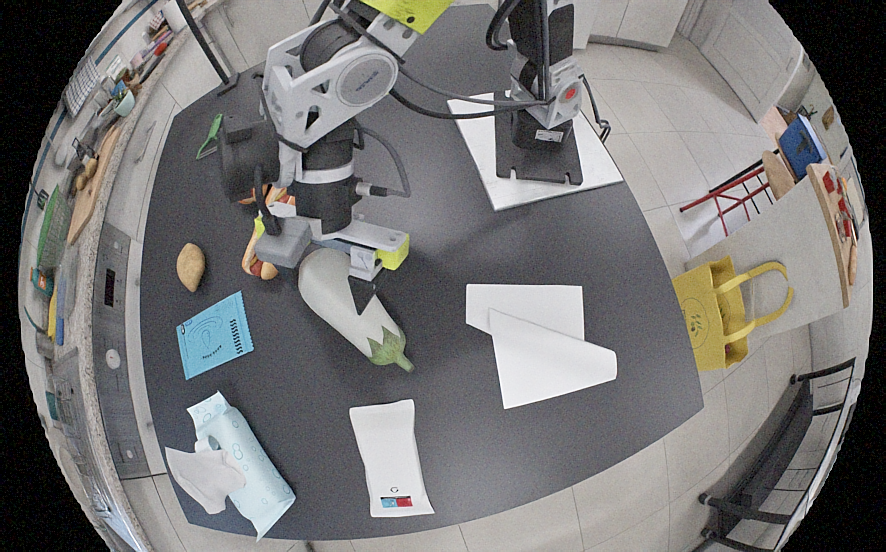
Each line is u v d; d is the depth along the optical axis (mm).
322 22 173
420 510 330
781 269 609
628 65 1596
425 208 440
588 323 392
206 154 494
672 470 973
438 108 490
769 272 681
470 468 350
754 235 731
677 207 1292
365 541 956
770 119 1610
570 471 342
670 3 1074
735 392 1034
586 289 404
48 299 303
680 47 1772
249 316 407
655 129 1428
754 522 535
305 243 236
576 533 935
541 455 351
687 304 981
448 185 448
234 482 275
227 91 554
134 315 503
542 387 373
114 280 437
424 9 151
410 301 407
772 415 954
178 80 694
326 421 369
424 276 414
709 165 1370
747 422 977
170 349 395
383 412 365
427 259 420
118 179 460
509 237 425
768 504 553
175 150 517
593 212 433
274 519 297
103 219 407
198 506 319
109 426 295
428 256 421
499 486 342
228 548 477
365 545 950
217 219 453
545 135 407
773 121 1609
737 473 898
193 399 373
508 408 369
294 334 399
